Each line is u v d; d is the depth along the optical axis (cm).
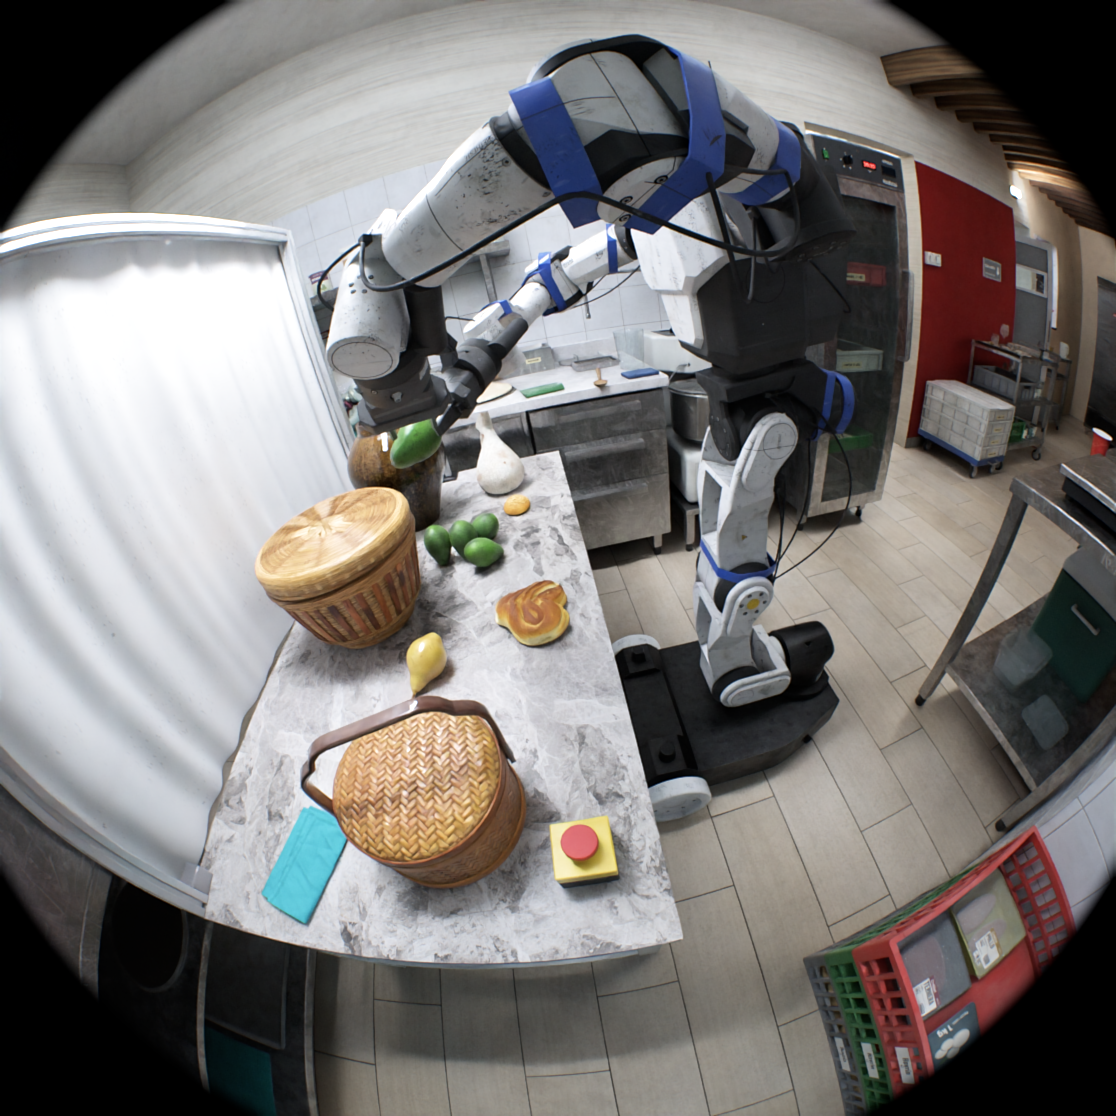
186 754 49.3
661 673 125.3
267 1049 37.2
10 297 16.3
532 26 99.7
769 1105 30.0
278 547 71.6
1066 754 53.6
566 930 35.9
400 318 32.7
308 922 36.6
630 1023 59.5
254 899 38.3
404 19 86.6
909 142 125.8
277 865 42.8
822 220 29.1
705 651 107.2
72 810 24.3
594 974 71.9
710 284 48.6
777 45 100.1
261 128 107.9
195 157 104.1
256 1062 32.2
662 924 34.8
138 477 49.6
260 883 40.6
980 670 87.7
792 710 106.4
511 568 94.1
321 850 45.0
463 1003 67.1
